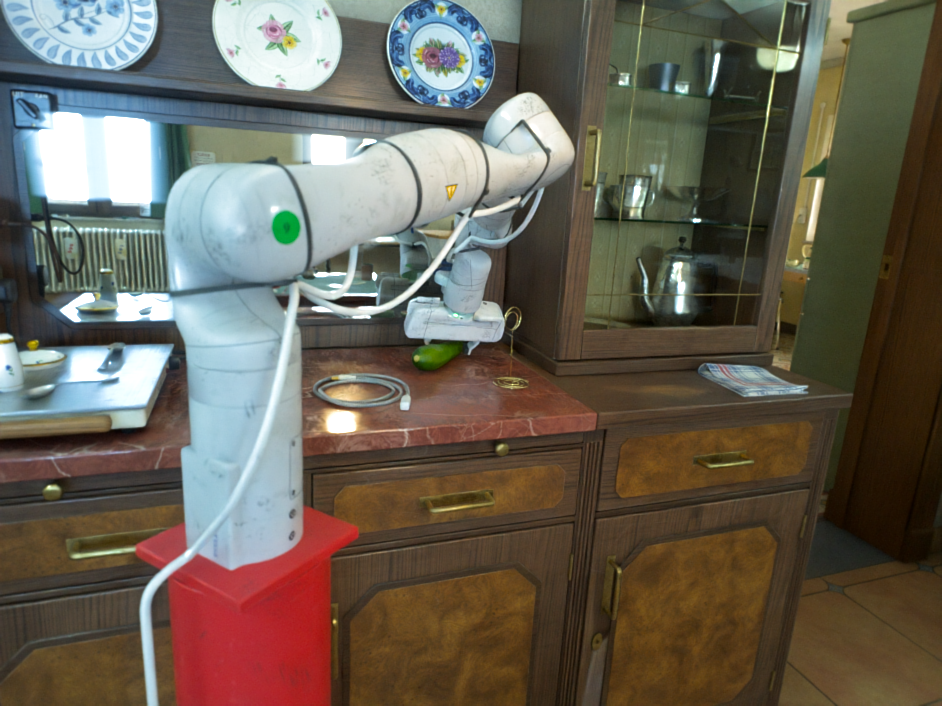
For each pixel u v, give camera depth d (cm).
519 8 133.1
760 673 135.7
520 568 105.4
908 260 222.3
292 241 47.1
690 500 116.0
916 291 220.0
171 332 121.2
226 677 52.0
